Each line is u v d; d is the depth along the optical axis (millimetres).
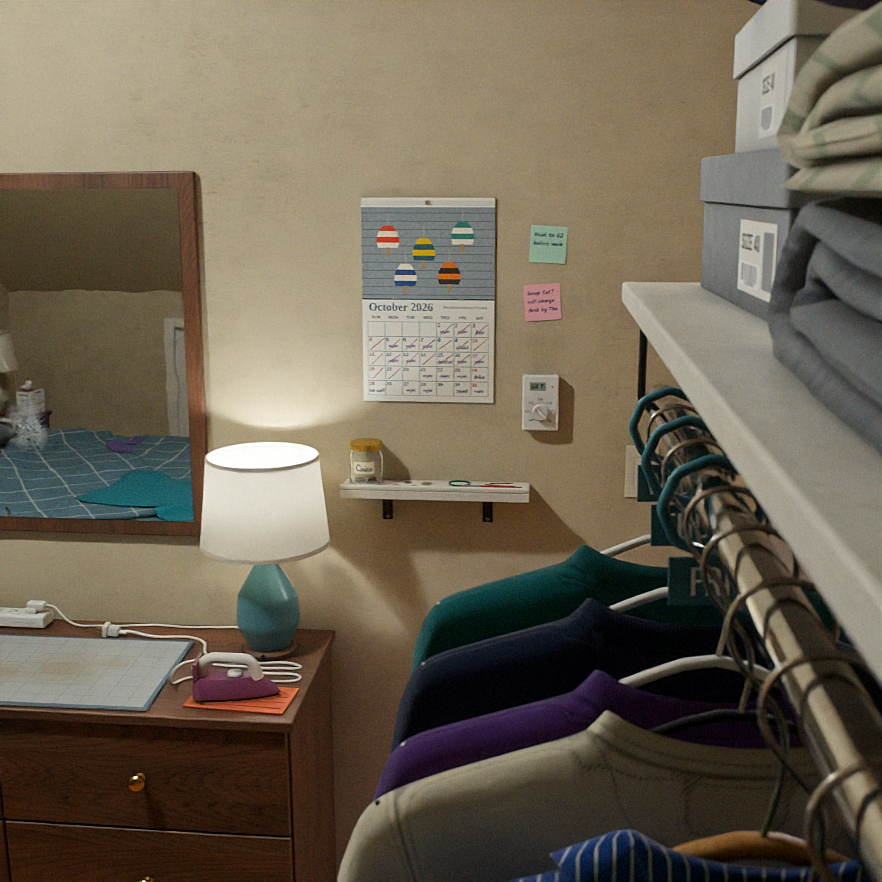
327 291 2354
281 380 2406
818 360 476
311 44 2246
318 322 2371
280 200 2321
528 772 621
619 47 2195
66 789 2155
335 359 2385
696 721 607
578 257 2292
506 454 2398
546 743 626
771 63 732
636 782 611
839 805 354
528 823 620
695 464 720
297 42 2247
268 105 2280
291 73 2262
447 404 2385
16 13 2283
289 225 2331
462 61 2227
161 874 2178
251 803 2124
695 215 2253
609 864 529
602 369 2339
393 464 2425
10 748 2146
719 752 606
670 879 525
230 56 2265
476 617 946
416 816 629
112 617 2566
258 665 2142
